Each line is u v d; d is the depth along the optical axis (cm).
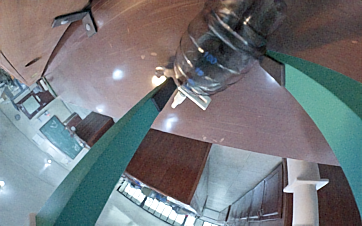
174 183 125.7
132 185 439.1
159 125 16.9
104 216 367.0
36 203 129.1
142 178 135.6
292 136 8.5
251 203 176.7
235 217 243.9
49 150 457.0
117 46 10.2
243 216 188.2
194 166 137.8
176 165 143.0
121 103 17.6
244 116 9.8
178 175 132.5
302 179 26.4
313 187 23.8
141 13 7.1
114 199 726.5
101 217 338.9
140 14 7.1
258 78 7.1
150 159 155.6
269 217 95.5
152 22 7.4
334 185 65.0
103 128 246.7
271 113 8.3
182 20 6.6
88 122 271.9
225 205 461.3
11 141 190.2
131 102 16.1
